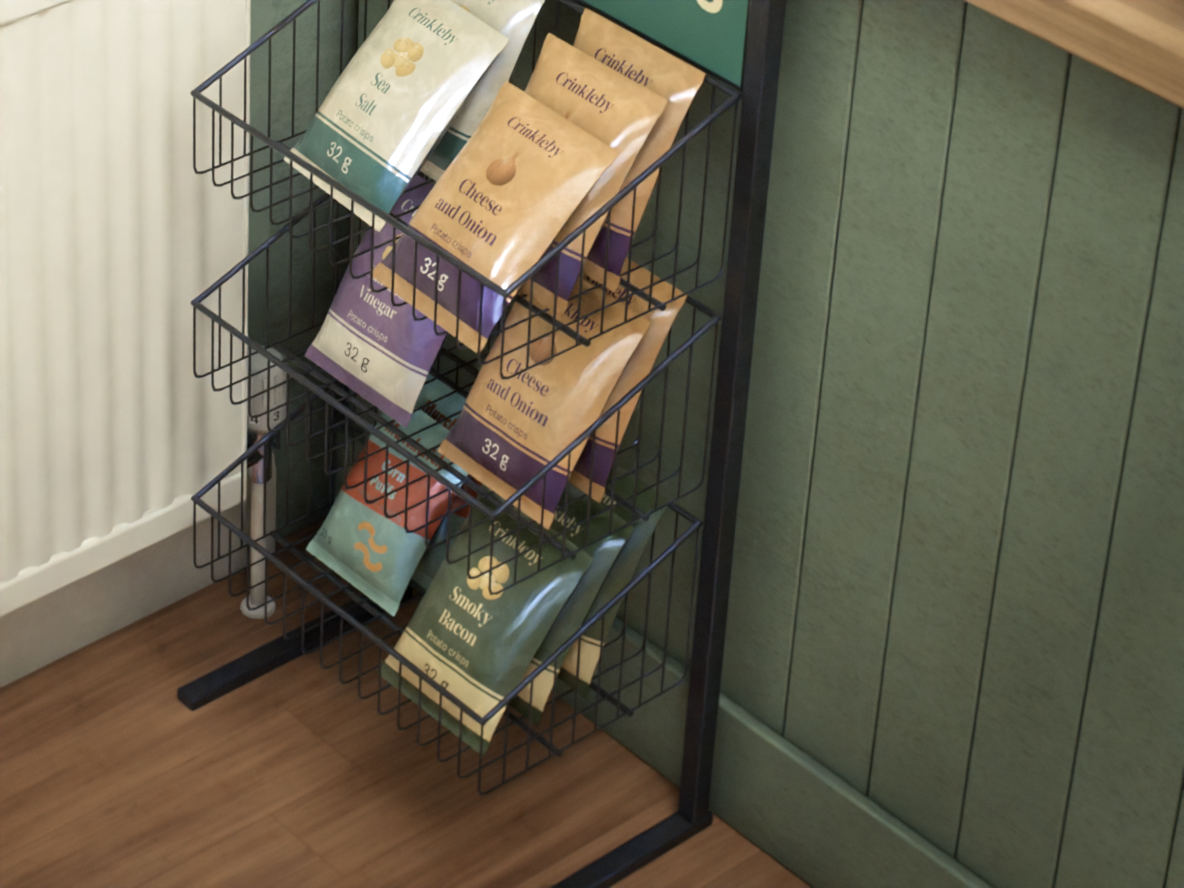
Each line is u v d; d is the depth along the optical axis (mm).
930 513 2605
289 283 2878
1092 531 2473
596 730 2770
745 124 2563
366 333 2810
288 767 2960
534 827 2901
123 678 3060
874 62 2503
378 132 2689
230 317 2920
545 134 2570
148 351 2876
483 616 2750
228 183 2740
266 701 3037
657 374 2626
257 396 3010
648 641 2936
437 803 2925
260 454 3055
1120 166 2343
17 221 2713
